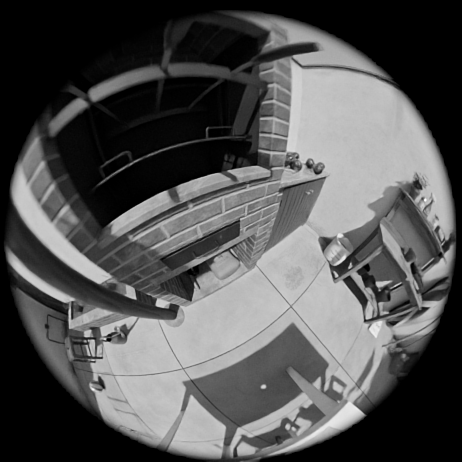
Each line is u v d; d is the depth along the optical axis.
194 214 0.322
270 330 0.716
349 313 0.596
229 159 0.509
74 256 0.332
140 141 0.328
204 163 0.656
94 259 0.169
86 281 0.155
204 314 0.841
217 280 0.983
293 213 0.922
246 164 0.431
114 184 0.299
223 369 0.485
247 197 0.397
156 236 0.288
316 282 0.949
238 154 0.434
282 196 0.624
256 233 0.642
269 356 0.545
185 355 0.555
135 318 0.707
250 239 0.738
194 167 0.639
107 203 0.236
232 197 0.360
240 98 0.211
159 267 0.373
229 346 0.643
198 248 0.426
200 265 1.083
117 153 0.282
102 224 0.194
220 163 0.601
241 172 0.325
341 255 0.875
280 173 0.399
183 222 0.318
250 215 0.482
